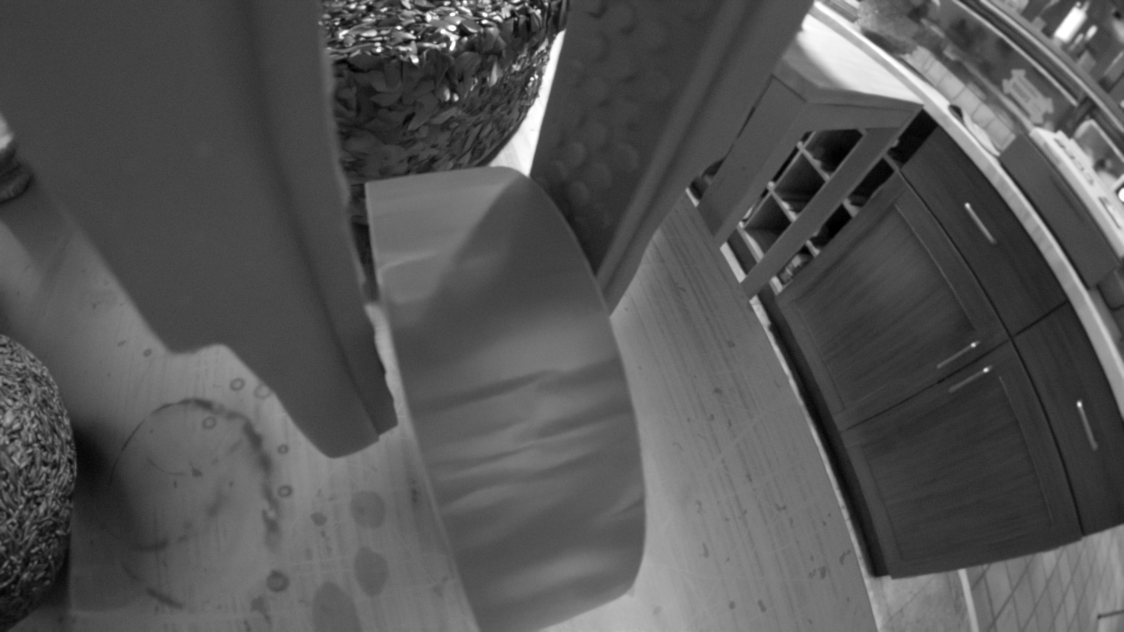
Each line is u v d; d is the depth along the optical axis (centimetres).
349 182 10.8
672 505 10.7
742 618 9.4
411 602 8.3
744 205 34.4
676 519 10.5
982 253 64.6
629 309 13.5
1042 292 51.9
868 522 104.9
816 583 10.2
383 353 11.1
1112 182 45.9
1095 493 39.1
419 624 8.1
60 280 9.3
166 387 9.1
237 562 7.7
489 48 9.8
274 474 8.9
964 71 80.1
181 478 8.2
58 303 9.0
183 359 9.6
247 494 8.5
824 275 111.2
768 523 10.9
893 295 90.0
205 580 7.2
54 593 5.3
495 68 10.9
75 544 6.3
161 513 7.6
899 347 90.2
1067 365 47.5
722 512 10.8
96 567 6.3
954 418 75.6
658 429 11.7
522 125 17.4
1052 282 49.4
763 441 12.2
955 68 82.6
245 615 7.2
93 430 7.8
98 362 8.7
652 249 15.1
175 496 7.9
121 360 9.0
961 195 66.5
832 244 106.2
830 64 28.4
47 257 9.5
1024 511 55.6
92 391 8.3
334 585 8.1
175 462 8.3
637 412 11.8
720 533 10.5
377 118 8.9
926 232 77.5
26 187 10.4
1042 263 51.0
